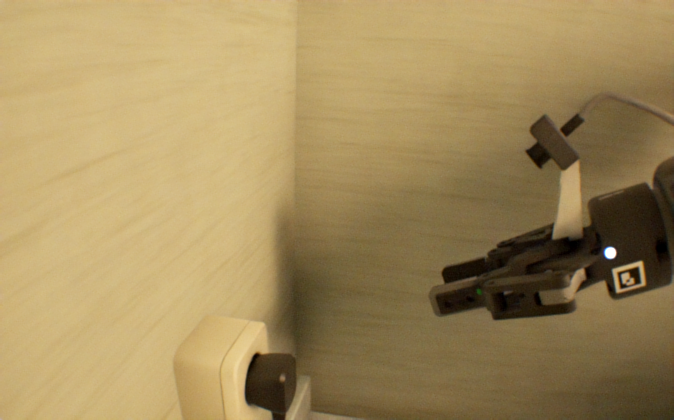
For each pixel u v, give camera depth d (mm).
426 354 631
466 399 644
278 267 551
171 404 319
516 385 623
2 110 157
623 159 502
